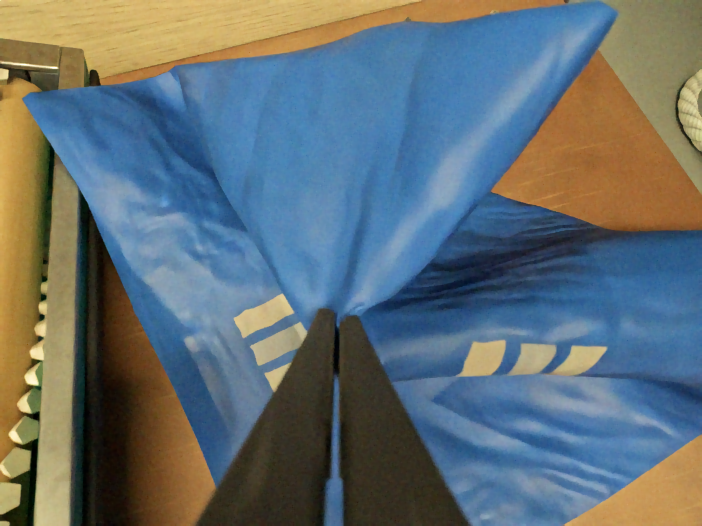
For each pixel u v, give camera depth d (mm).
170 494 201
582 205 246
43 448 154
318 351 101
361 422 80
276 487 68
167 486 203
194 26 299
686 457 192
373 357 99
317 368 95
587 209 245
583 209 245
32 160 219
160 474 205
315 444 76
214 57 320
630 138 263
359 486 68
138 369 227
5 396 167
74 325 177
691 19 325
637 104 273
